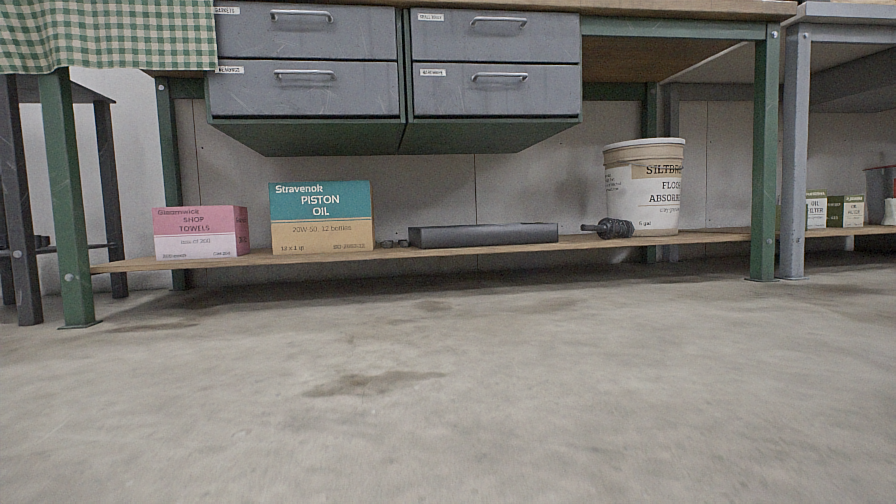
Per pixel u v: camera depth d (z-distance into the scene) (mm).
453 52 1281
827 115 2335
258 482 449
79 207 1204
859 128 2372
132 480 461
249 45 1195
